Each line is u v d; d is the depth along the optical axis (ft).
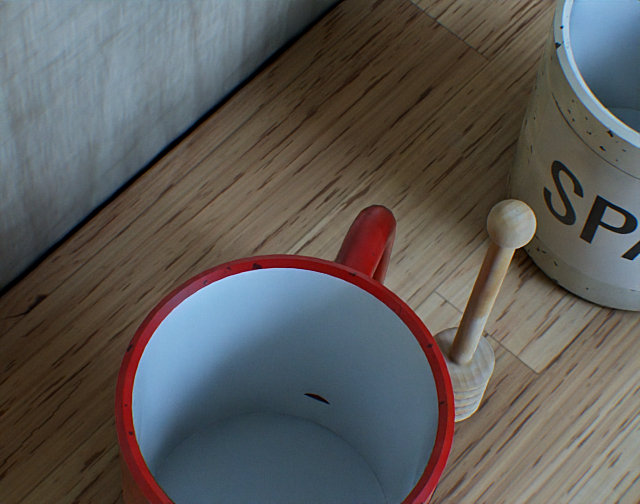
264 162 1.863
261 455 1.681
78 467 1.682
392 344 1.487
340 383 1.611
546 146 1.670
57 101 1.604
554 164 1.668
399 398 1.532
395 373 1.514
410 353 1.463
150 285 1.782
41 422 1.701
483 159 1.886
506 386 1.758
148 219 1.818
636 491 1.715
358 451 1.688
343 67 1.929
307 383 1.638
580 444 1.734
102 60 1.622
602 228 1.676
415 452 1.517
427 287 1.805
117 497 1.670
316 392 1.648
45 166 1.672
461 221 1.846
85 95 1.641
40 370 1.727
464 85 1.930
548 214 1.730
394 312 1.448
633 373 1.776
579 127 1.591
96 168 1.766
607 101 1.895
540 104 1.665
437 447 1.391
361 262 1.509
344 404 1.639
